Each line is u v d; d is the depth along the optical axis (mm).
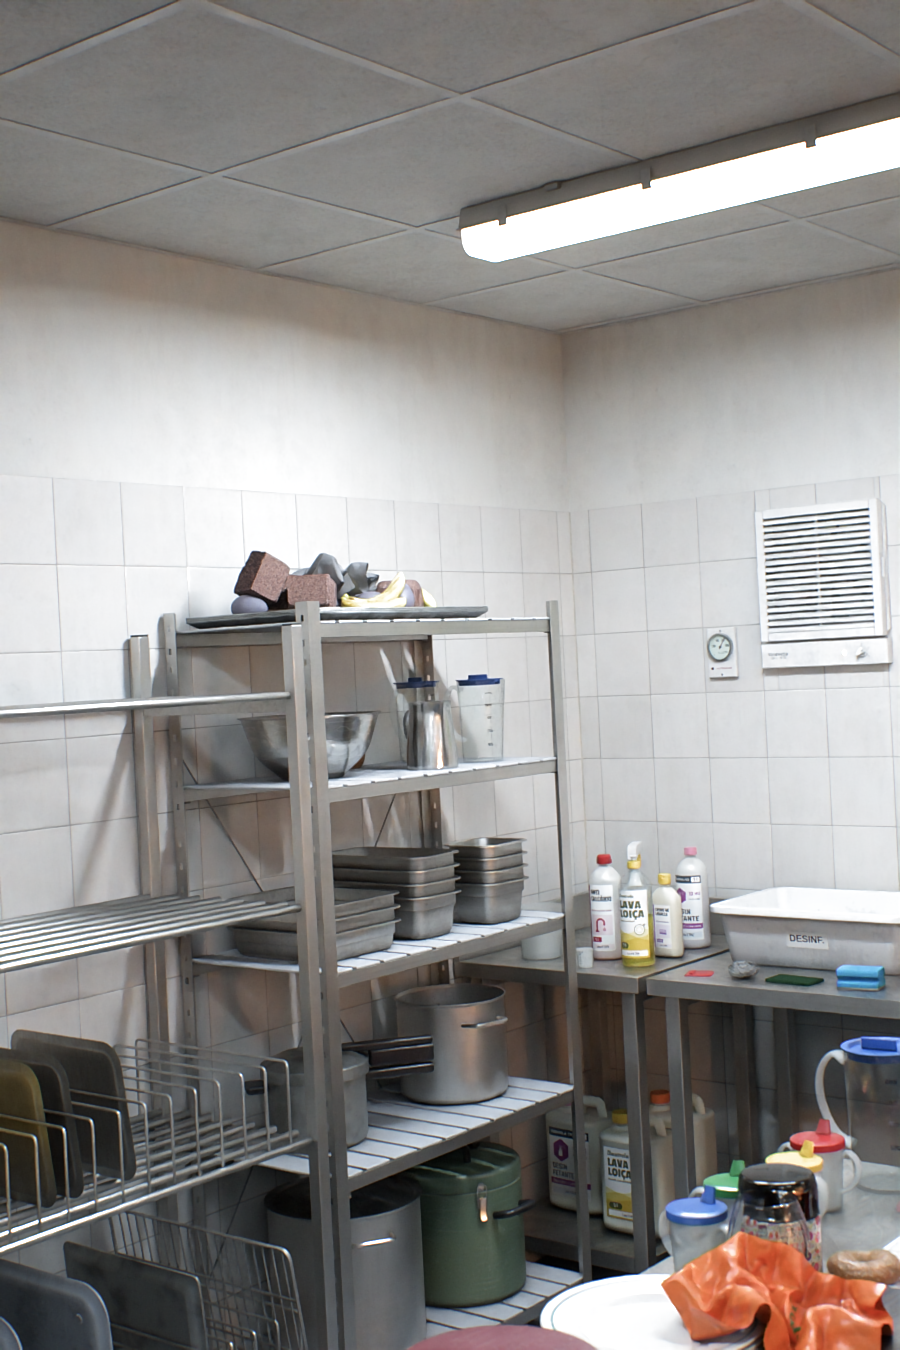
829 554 4485
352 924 3643
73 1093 3185
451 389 4576
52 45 2534
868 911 4354
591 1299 1959
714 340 4665
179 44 2555
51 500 3530
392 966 3639
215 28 2499
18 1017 3418
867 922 3999
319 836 3471
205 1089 3799
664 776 4812
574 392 4960
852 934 4029
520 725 4760
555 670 4135
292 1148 3324
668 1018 4109
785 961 4156
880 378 4367
